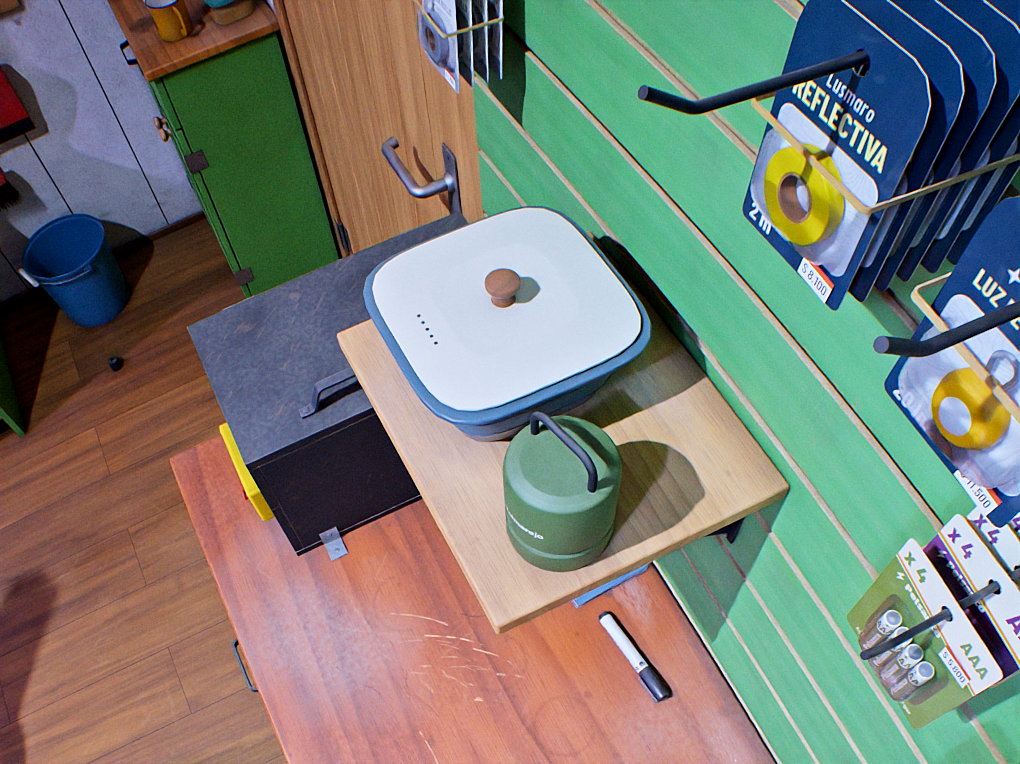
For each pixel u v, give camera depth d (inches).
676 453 26.85
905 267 14.06
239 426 36.09
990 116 11.24
